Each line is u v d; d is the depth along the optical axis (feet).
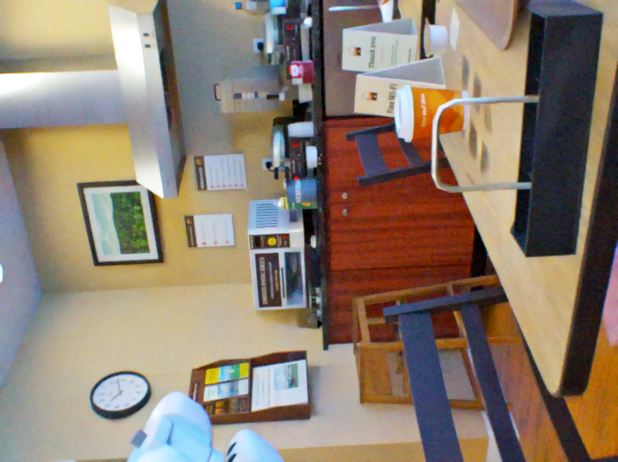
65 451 11.979
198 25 12.909
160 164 12.547
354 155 11.902
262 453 0.534
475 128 3.582
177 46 13.080
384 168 6.416
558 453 10.045
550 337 2.645
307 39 11.352
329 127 11.691
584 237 2.286
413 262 12.981
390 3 6.206
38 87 12.543
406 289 12.740
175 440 0.456
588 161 2.226
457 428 12.092
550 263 2.607
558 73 2.127
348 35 5.126
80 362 13.756
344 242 12.721
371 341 13.915
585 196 2.262
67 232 14.891
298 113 13.720
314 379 13.161
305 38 11.334
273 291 13.868
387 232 12.652
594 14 2.065
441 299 4.693
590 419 8.855
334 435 12.060
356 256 12.874
